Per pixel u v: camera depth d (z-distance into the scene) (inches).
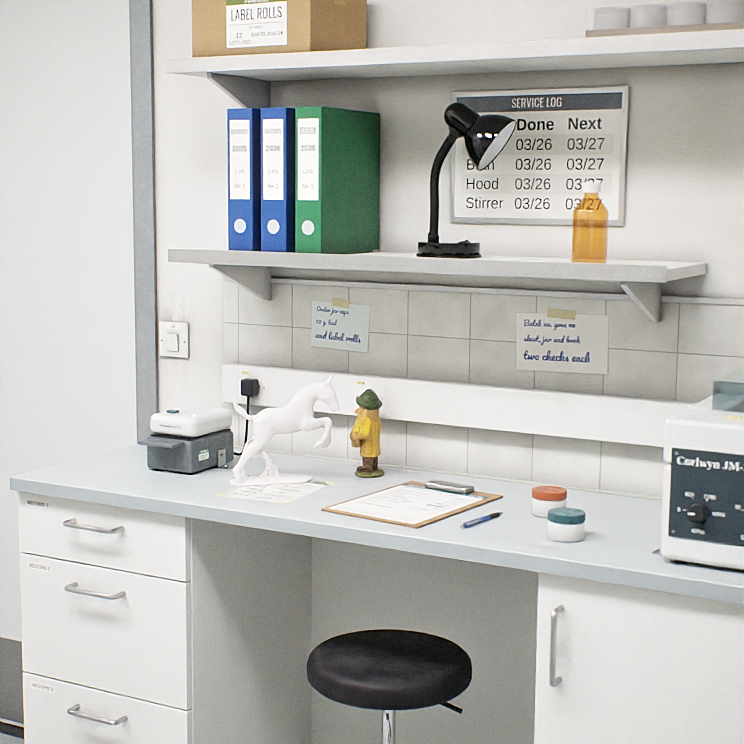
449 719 115.55
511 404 107.50
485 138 100.31
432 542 91.39
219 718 109.11
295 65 103.29
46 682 112.16
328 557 119.66
